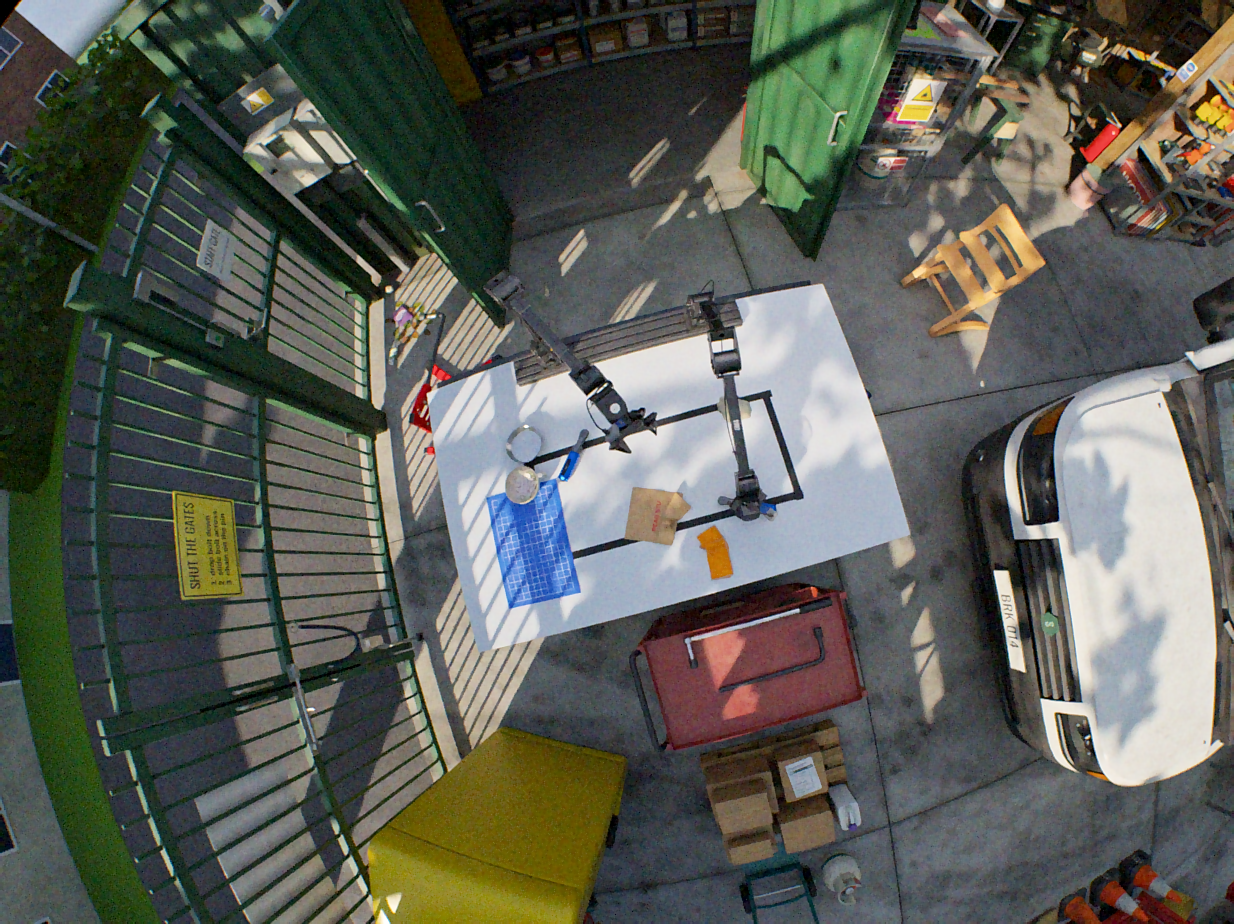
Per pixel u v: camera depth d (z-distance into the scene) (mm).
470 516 1667
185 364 1121
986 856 2388
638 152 2725
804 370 1697
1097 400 1442
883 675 2486
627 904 2393
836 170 1841
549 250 2671
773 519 1507
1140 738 1344
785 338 1706
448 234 1862
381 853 1177
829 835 2056
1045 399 2591
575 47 2597
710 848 2421
